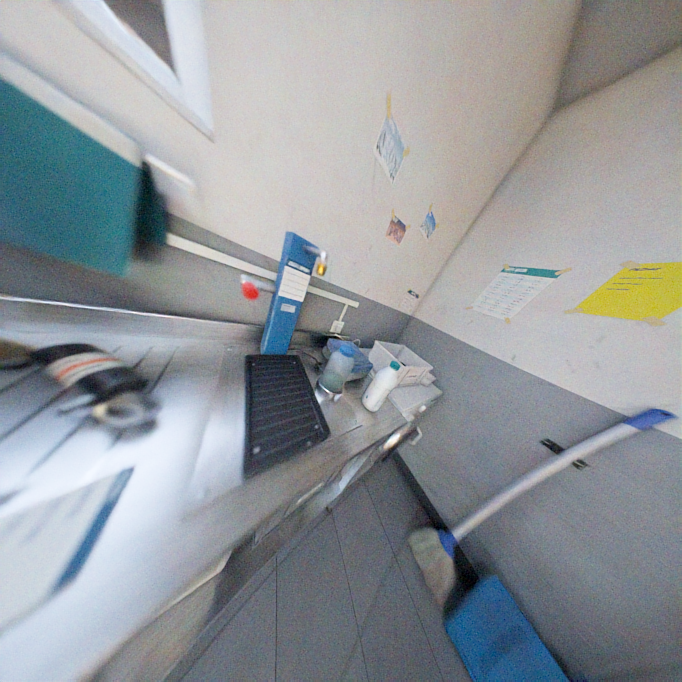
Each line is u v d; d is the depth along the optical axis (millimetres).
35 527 234
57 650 200
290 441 379
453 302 1128
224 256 499
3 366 355
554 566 790
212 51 372
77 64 334
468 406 1001
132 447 301
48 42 324
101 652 201
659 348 665
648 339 677
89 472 272
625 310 706
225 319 607
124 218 354
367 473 1174
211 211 453
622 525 696
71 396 339
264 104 421
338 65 457
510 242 954
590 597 745
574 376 756
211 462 307
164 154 389
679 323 654
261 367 551
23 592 210
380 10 464
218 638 627
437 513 1094
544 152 936
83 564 222
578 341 758
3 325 407
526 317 866
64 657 198
